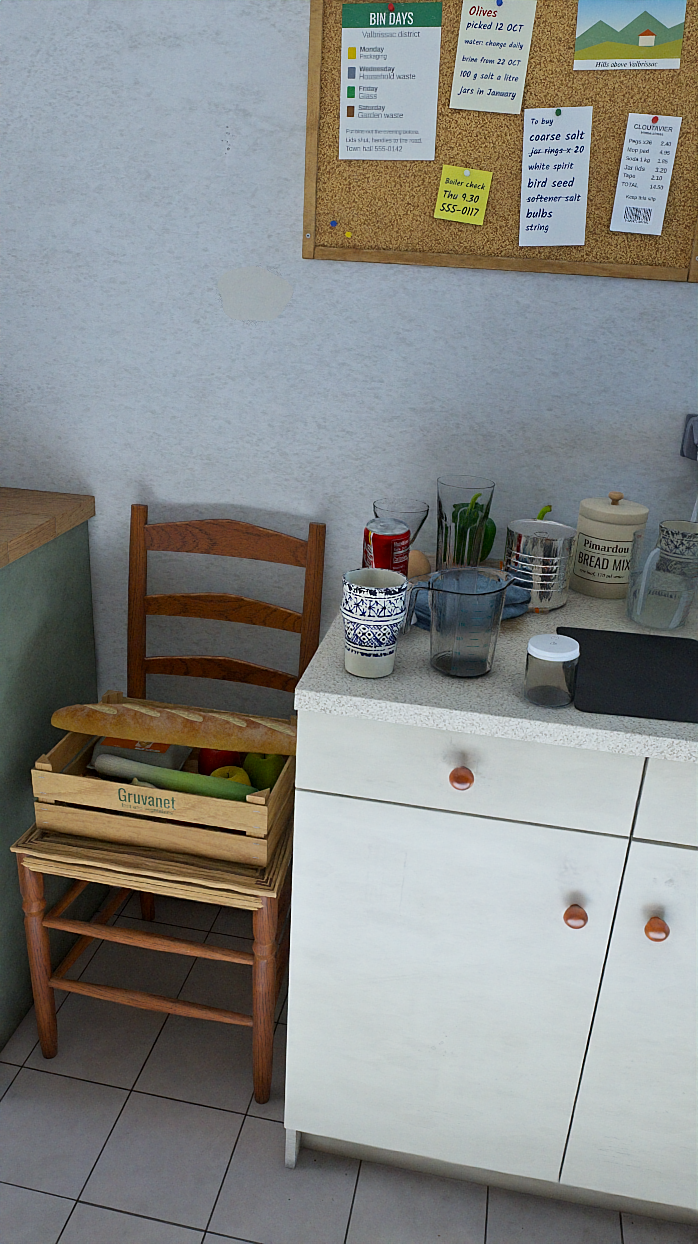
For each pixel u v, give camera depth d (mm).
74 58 1406
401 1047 1239
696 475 1457
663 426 1440
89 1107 1478
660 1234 1325
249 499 1615
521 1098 1233
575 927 1085
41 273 1539
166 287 1508
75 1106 1478
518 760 1048
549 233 1359
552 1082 1212
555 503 1516
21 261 1538
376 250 1412
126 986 1731
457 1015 1201
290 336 1499
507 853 1096
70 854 1387
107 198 1474
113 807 1379
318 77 1339
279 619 1621
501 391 1468
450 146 1345
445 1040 1220
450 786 1077
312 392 1526
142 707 1495
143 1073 1548
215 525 1605
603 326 1404
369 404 1515
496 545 1561
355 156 1371
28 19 1397
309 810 1127
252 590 1678
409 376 1487
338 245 1425
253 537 1598
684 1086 1174
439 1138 1289
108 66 1401
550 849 1082
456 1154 1294
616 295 1384
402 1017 1219
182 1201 1337
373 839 1124
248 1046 1615
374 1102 1287
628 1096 1197
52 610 1577
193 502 1637
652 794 1032
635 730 998
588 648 1203
